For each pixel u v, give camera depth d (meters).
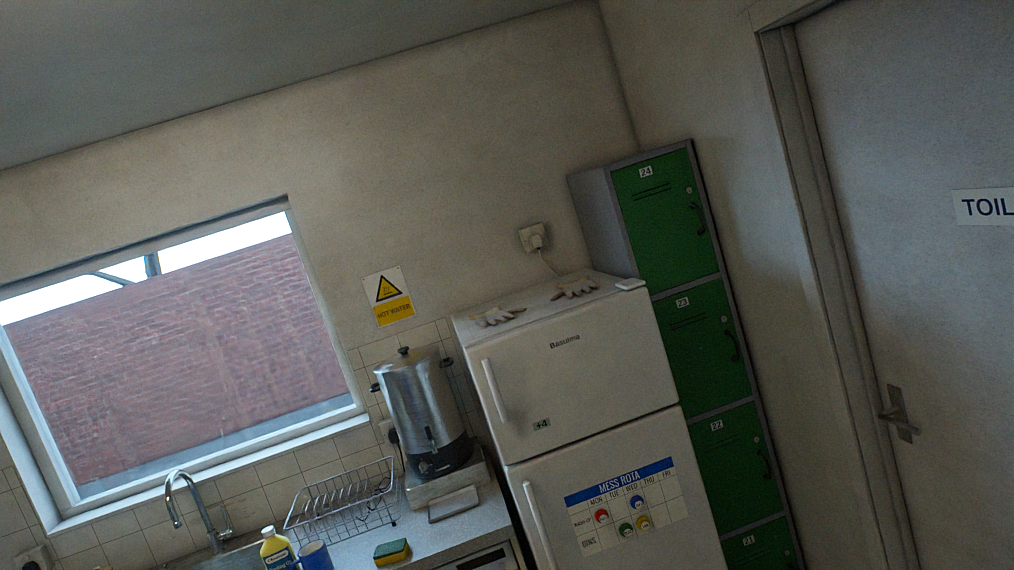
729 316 1.990
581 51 2.285
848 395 1.569
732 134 1.694
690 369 1.989
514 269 2.332
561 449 1.760
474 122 2.255
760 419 2.044
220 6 1.346
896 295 1.400
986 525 1.361
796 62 1.444
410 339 2.298
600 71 2.303
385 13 1.736
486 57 2.237
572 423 1.748
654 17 1.901
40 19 1.149
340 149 2.196
